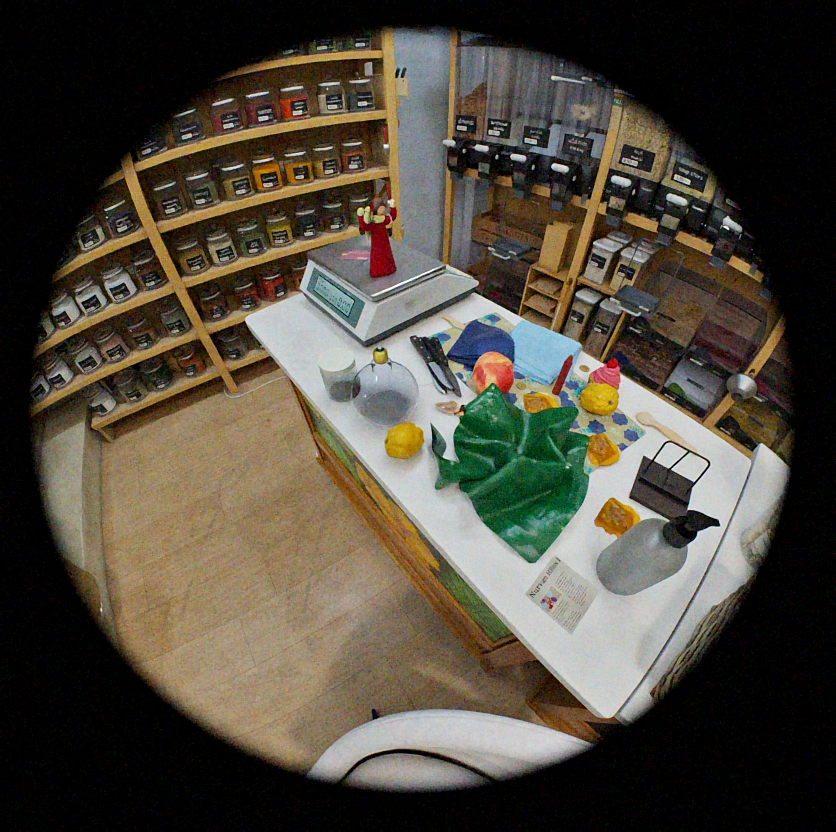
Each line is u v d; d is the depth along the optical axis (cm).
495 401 61.4
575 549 48.6
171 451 161.4
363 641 108.3
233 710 92.0
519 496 52.1
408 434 55.8
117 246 114.0
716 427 144.2
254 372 199.3
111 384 168.6
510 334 80.9
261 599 117.0
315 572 123.9
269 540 132.1
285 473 152.9
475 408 60.4
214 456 159.4
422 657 104.9
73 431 147.6
